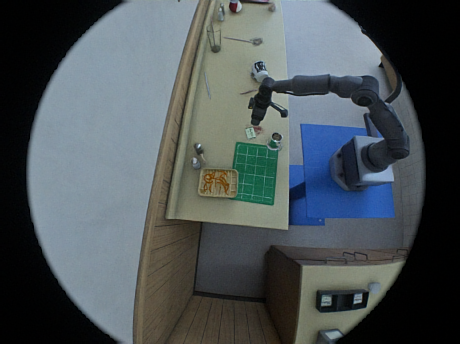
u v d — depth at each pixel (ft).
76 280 0.955
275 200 2.684
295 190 4.924
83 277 1.025
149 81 1.727
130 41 1.309
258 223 2.608
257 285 5.029
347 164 2.513
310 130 3.001
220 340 2.841
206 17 3.418
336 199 2.685
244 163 2.842
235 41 3.562
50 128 0.764
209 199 2.727
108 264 1.305
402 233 5.142
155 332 2.176
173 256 2.913
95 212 1.161
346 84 1.386
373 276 2.370
